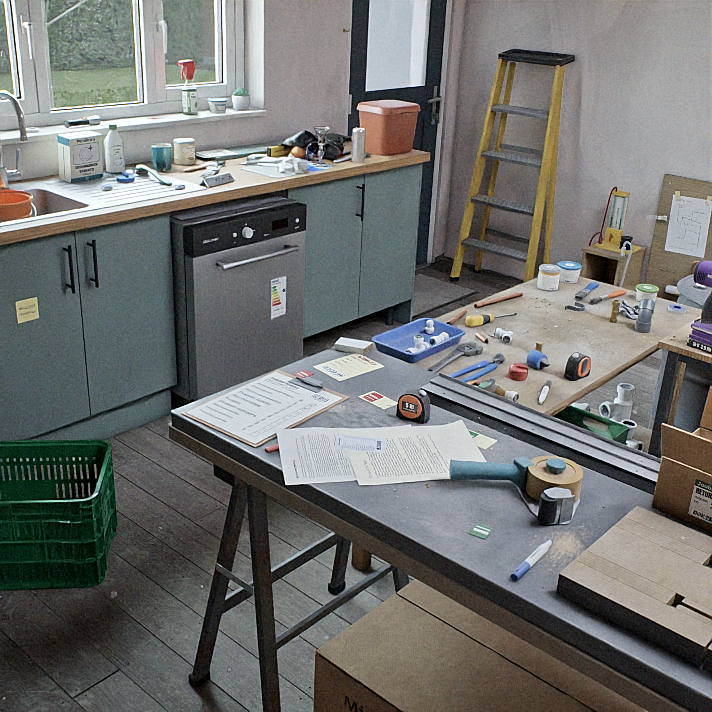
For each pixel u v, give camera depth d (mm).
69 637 2431
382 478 1739
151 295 3329
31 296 2954
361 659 1883
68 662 2345
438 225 5597
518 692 1815
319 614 2182
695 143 4479
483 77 5191
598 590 1392
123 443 3416
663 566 1457
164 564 2742
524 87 5032
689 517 1643
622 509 1678
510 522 1622
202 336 3426
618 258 4596
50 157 3485
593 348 2603
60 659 2353
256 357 3689
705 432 1755
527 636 1438
